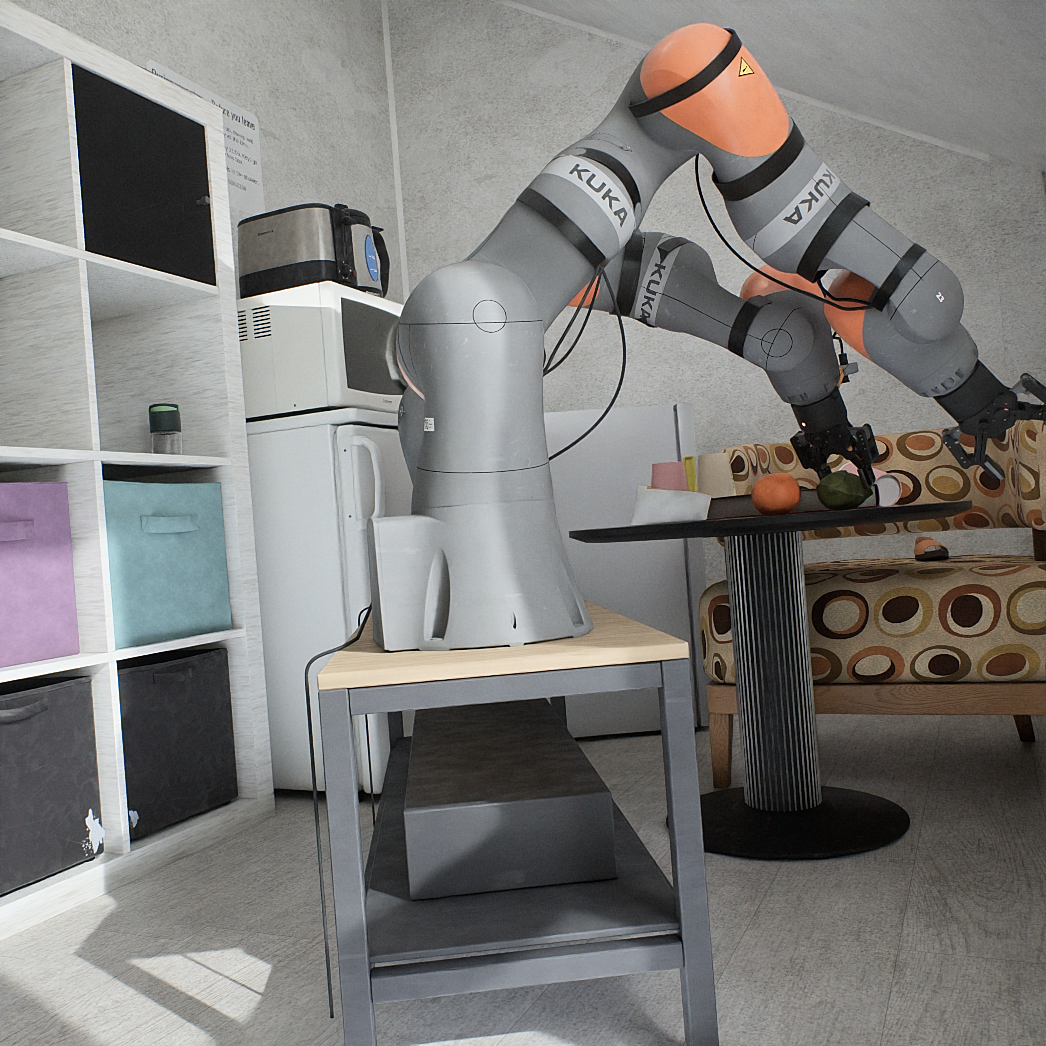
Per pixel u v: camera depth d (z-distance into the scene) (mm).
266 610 2225
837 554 2945
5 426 1823
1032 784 1905
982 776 1985
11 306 1808
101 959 1407
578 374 3270
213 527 2016
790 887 1479
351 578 2127
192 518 1959
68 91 1740
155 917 1556
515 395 1105
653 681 1000
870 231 1242
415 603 1117
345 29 3303
